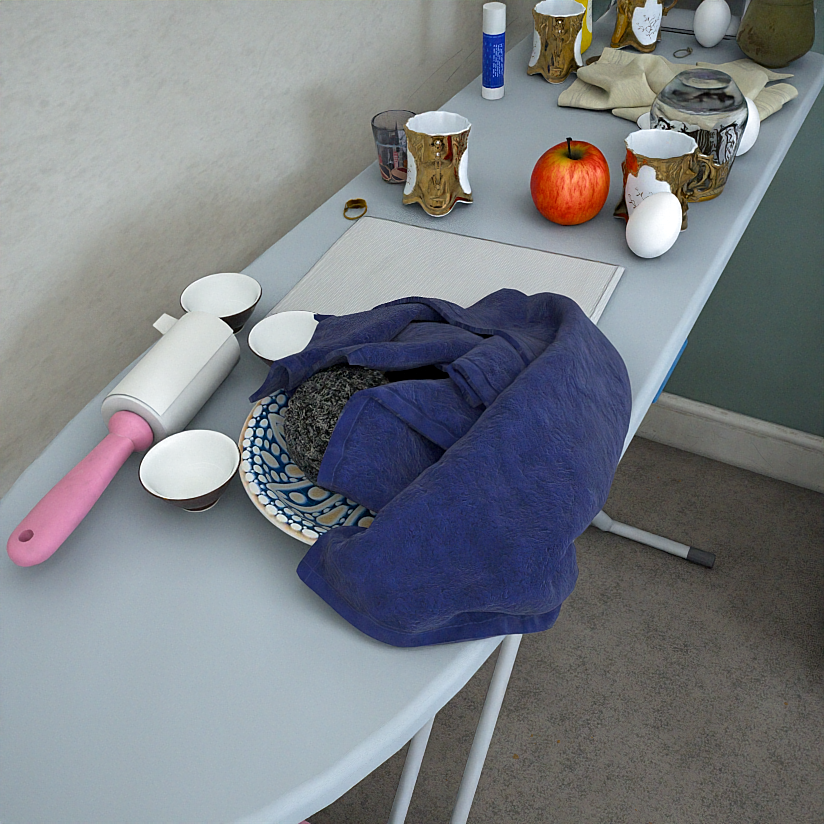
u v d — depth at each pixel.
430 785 1.388
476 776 1.181
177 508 0.607
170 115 0.781
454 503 0.527
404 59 1.093
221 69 0.820
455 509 0.526
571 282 0.778
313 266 0.814
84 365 0.777
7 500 0.619
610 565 1.685
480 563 0.519
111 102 0.721
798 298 1.602
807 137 1.439
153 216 0.798
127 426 0.614
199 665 0.516
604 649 1.553
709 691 1.486
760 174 0.915
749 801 1.350
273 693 0.501
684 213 0.830
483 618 0.524
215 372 0.666
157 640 0.530
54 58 0.663
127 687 0.508
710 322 1.713
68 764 0.475
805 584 1.636
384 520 0.522
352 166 1.060
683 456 1.888
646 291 0.772
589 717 1.461
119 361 0.813
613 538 1.733
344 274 0.800
